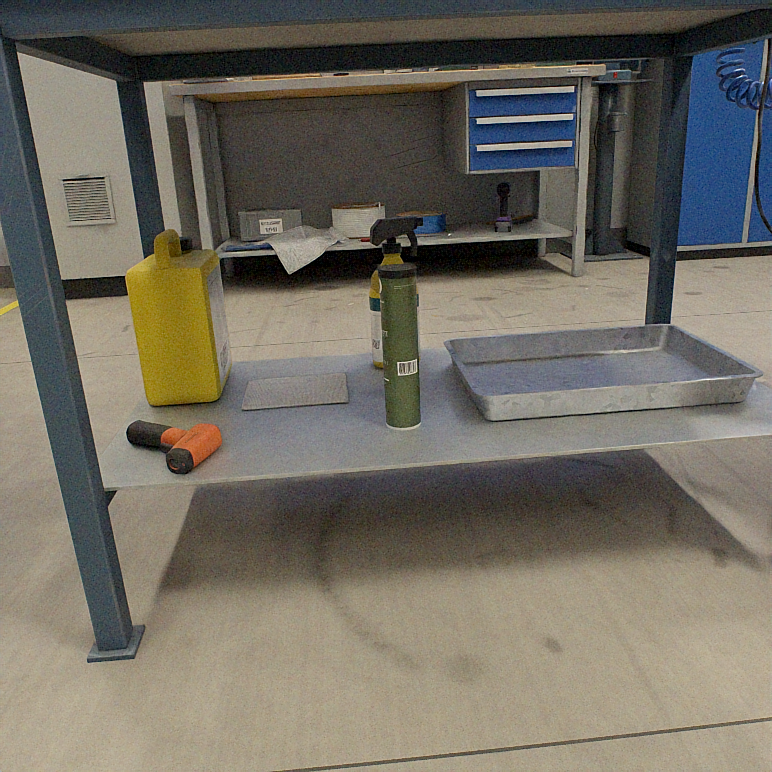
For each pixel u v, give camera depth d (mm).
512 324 2494
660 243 1406
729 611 975
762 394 1107
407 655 927
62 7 697
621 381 1185
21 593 1099
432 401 1151
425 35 1161
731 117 3273
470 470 1429
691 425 1008
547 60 1279
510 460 1464
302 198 3688
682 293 2821
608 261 3571
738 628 941
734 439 964
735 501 1258
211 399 1187
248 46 1179
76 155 3084
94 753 797
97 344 2520
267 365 1383
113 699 876
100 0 698
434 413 1101
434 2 723
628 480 1354
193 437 966
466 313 2679
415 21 1015
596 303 2730
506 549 1152
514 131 3009
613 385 1036
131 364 2261
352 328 2551
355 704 850
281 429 1070
